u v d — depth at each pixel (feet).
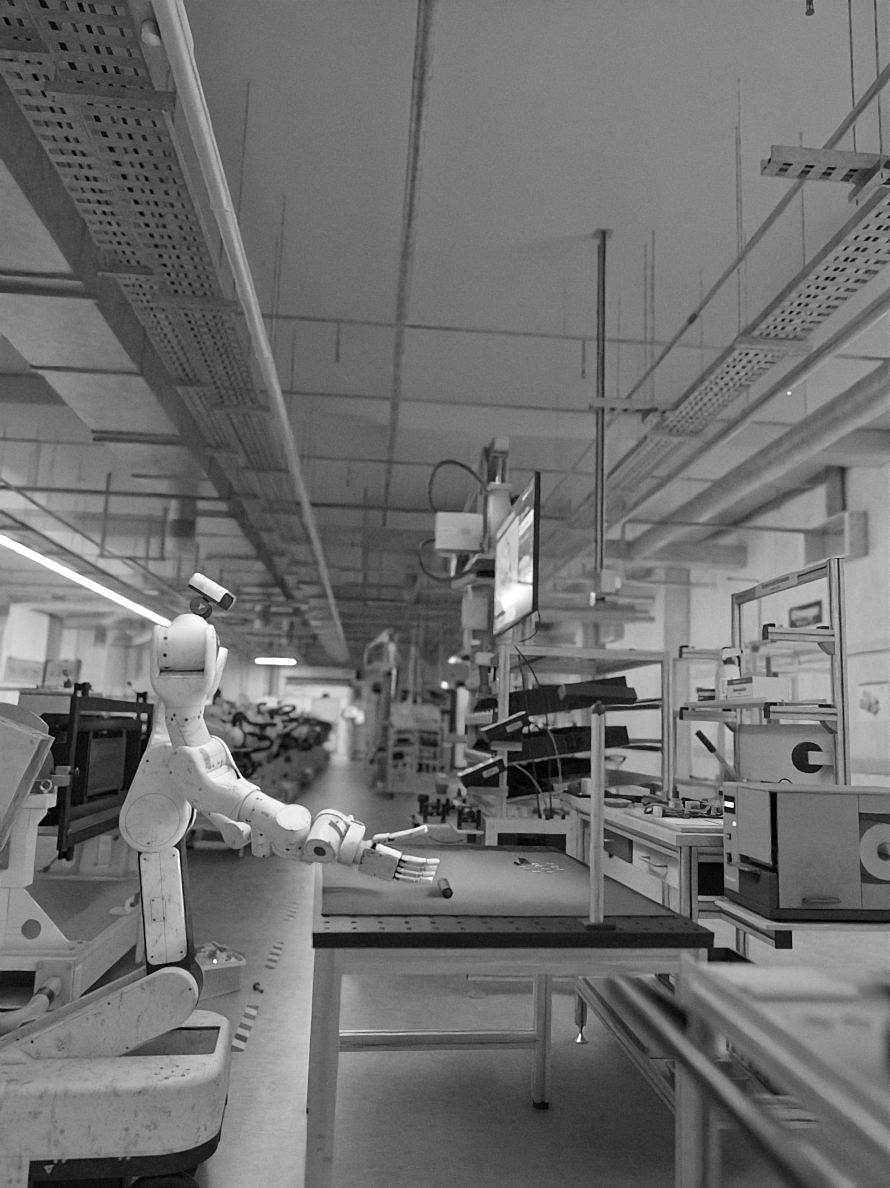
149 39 8.911
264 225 19.809
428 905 6.100
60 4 9.962
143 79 9.708
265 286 22.580
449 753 21.952
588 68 14.811
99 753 13.438
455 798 14.985
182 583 69.412
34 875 15.959
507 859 8.397
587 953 5.514
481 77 15.095
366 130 16.536
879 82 10.490
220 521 39.064
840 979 3.152
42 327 20.100
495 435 30.453
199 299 14.672
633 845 9.435
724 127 16.134
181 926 7.076
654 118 15.959
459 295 22.715
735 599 11.925
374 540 42.266
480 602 18.994
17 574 68.378
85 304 18.909
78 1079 6.290
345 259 21.142
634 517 45.343
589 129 16.307
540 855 8.741
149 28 8.870
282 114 16.176
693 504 34.369
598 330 19.816
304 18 13.957
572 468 26.228
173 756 6.684
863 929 6.639
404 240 17.747
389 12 13.785
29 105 11.034
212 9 13.840
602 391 19.055
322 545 50.294
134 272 14.638
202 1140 6.413
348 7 13.715
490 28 14.034
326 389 29.388
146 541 50.673
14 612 69.224
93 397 24.402
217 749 6.865
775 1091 7.537
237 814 6.603
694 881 7.587
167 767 7.058
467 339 25.266
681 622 51.363
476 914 5.856
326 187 18.332
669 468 36.833
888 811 6.852
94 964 11.530
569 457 35.801
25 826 11.140
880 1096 2.023
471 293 22.590
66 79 9.747
